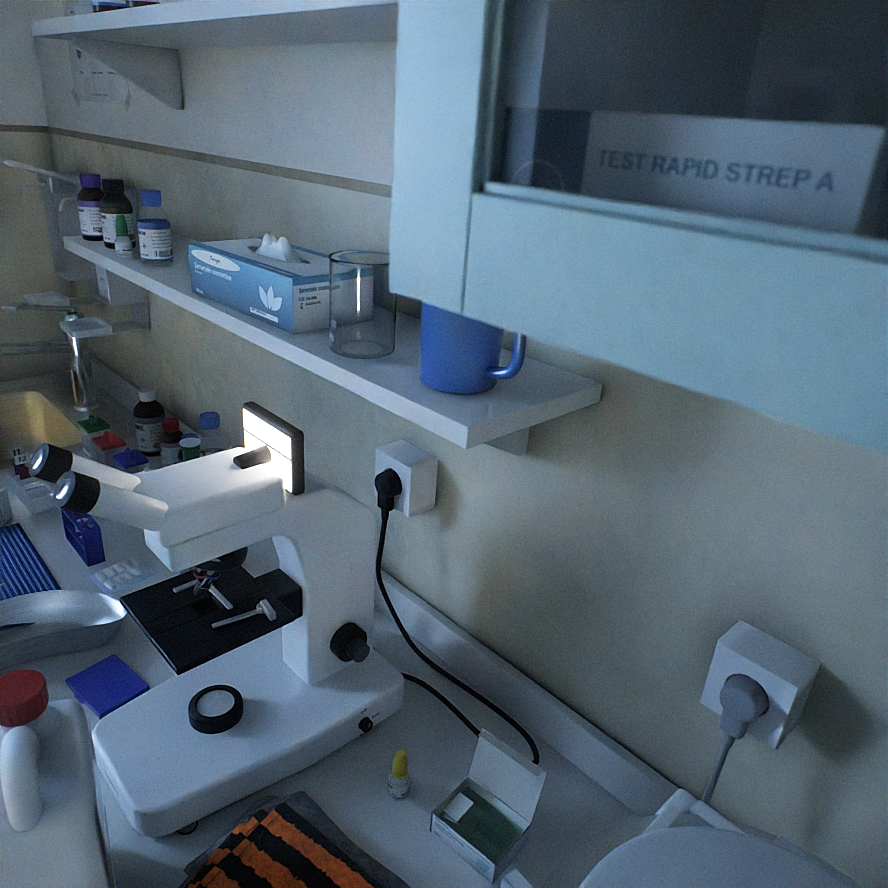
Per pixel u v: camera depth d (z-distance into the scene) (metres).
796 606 0.603
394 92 0.805
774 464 0.587
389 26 0.653
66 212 1.555
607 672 0.782
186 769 0.735
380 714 0.856
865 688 0.576
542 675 0.863
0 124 1.615
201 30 0.811
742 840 0.528
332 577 0.812
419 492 0.906
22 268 1.749
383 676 0.876
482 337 0.611
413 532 0.988
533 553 0.822
